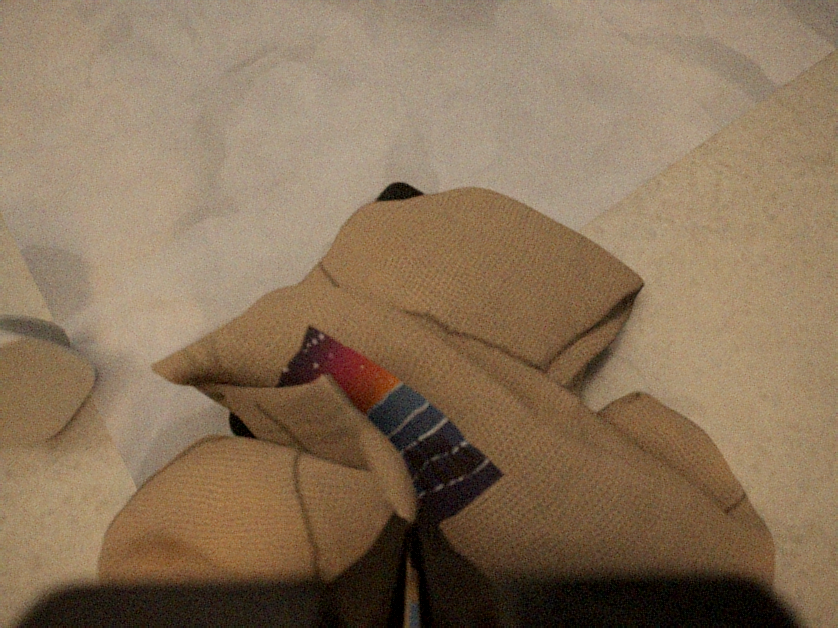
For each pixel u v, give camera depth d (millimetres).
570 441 154
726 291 229
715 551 158
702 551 157
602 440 178
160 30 290
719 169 248
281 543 156
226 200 254
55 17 297
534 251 200
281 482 155
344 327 160
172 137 267
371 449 133
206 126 269
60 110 276
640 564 154
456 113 264
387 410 168
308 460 155
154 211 254
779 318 224
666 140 254
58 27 295
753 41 270
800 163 247
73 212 256
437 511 165
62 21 296
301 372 159
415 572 140
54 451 221
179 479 169
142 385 227
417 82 271
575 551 153
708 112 257
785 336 222
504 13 283
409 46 279
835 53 266
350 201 251
